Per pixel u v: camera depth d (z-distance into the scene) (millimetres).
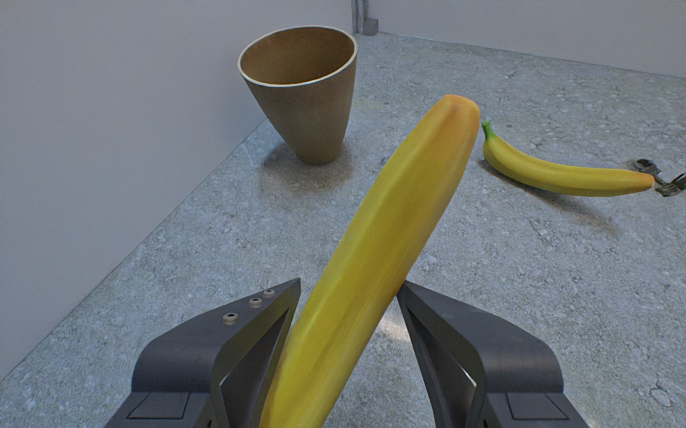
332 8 575
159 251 373
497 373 64
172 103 352
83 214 309
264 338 111
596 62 530
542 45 548
